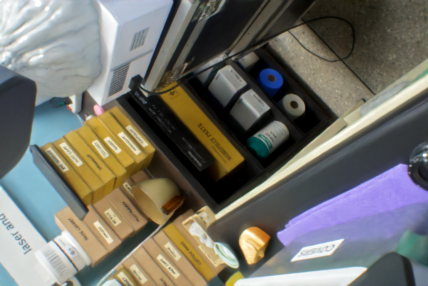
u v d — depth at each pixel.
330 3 1.458
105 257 1.536
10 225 1.499
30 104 0.069
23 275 1.446
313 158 0.760
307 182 0.701
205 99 1.858
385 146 0.534
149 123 1.494
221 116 1.966
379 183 0.562
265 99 1.656
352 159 0.591
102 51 0.826
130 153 1.330
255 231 0.920
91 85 0.982
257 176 1.466
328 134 1.454
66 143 1.278
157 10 0.769
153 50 0.935
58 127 1.745
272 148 1.616
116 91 1.007
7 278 1.451
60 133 1.737
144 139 1.377
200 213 1.313
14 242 1.480
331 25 1.508
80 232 1.422
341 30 1.490
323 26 1.535
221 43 1.160
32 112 0.072
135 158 1.329
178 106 1.512
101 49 0.824
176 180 1.404
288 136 1.676
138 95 1.471
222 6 0.866
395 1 1.289
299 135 1.633
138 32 0.796
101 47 0.818
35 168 1.642
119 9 0.730
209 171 1.574
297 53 1.704
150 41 0.876
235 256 1.090
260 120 1.761
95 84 0.960
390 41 1.379
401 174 0.527
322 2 1.479
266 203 0.845
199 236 1.383
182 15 0.800
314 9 1.521
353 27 1.448
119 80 0.955
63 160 1.248
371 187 0.577
